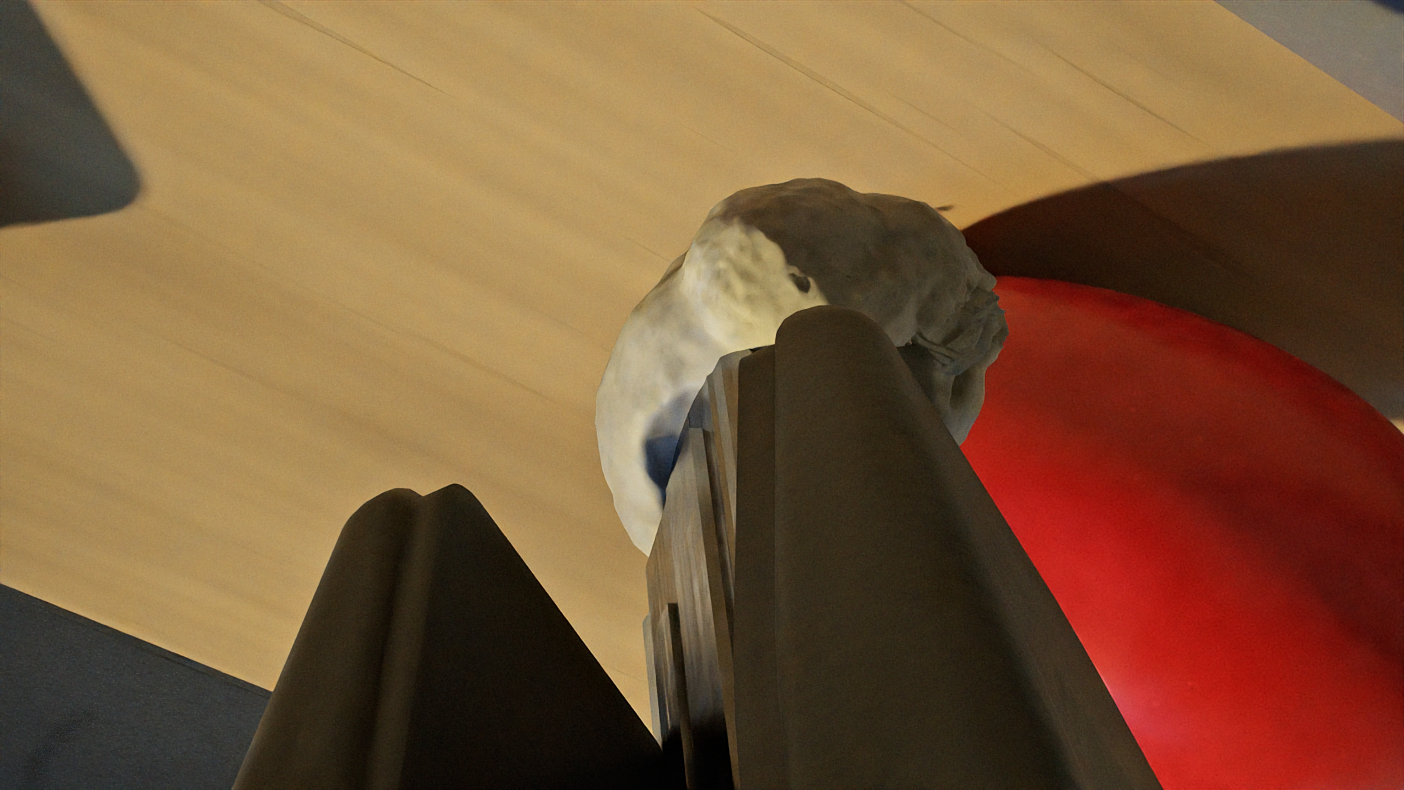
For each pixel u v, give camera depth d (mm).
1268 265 185
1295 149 176
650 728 236
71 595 223
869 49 170
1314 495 165
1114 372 169
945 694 60
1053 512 166
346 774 69
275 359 198
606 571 217
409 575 75
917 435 70
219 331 195
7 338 197
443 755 71
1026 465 167
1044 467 167
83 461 209
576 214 184
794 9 168
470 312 192
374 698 71
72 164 182
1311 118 173
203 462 208
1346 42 105
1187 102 173
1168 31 168
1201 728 165
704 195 182
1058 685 68
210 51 173
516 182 182
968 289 89
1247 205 180
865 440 69
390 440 205
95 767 2191
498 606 77
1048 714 60
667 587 87
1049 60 170
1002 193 180
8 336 197
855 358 72
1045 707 61
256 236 187
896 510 66
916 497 67
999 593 65
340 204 184
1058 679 68
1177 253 184
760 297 87
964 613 63
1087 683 74
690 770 79
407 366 198
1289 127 174
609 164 180
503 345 195
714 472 85
